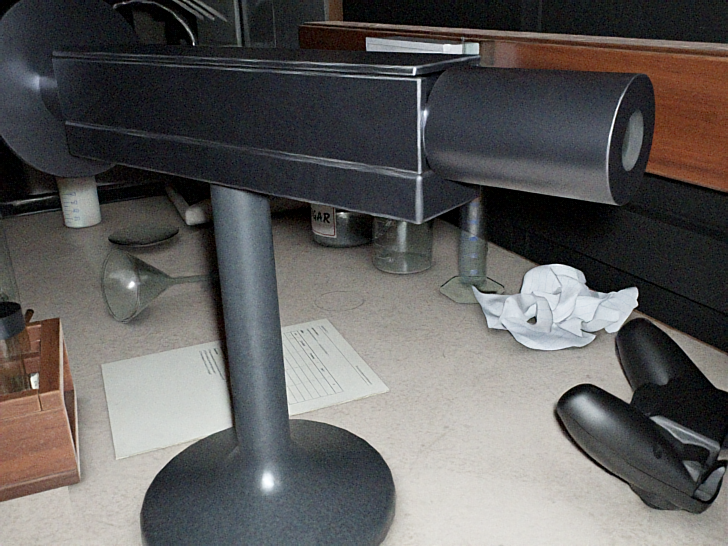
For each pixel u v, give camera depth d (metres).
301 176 0.310
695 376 0.498
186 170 0.359
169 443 0.514
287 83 0.298
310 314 0.713
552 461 0.483
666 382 0.493
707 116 0.524
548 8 0.769
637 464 0.413
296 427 0.495
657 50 0.561
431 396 0.564
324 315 0.710
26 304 0.760
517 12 0.777
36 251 0.918
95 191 1.009
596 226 0.733
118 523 0.440
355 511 0.416
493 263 0.826
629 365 0.518
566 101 0.234
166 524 0.413
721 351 0.617
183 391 0.581
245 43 1.590
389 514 0.424
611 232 0.716
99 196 1.160
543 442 0.503
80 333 0.691
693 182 0.556
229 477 0.425
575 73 0.242
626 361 0.521
